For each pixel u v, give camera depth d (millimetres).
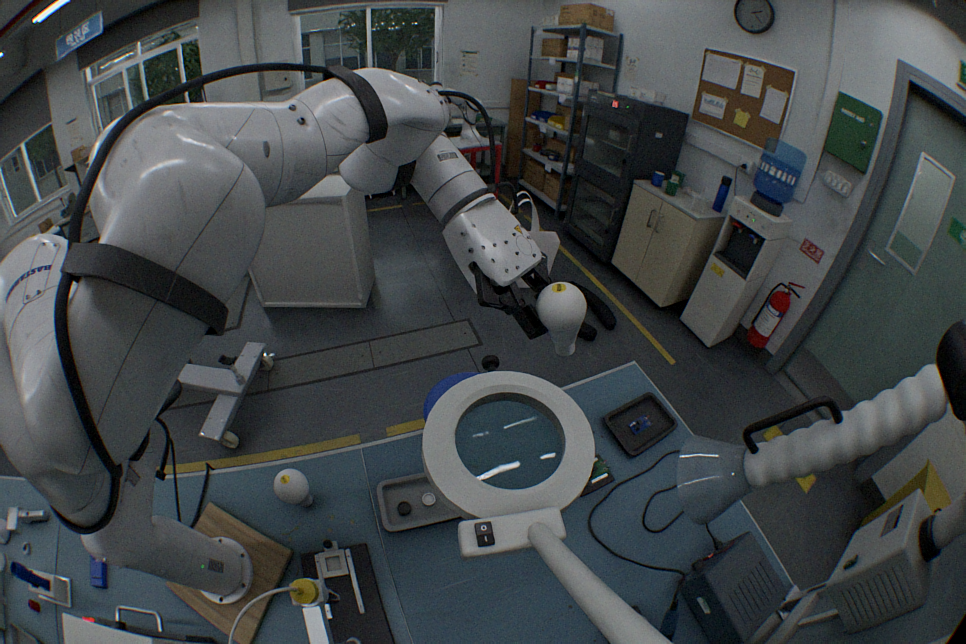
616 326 2061
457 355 1846
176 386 219
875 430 132
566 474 234
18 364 64
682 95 1908
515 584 429
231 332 1891
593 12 2007
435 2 2646
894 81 459
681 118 1894
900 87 439
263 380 1631
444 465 241
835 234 1148
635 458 602
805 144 1177
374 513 517
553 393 296
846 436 159
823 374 1407
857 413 156
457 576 440
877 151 743
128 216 86
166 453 308
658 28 1824
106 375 91
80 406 75
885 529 135
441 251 2673
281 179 206
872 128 686
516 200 456
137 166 89
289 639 320
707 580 328
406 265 2507
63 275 71
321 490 538
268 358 1637
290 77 2695
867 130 720
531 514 203
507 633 365
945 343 80
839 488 1003
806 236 1343
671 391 1659
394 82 250
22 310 73
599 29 2078
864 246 1040
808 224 1312
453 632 366
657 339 1976
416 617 383
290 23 2333
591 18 2040
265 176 192
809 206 1276
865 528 183
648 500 530
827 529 856
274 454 1318
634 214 2176
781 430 1385
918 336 717
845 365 1242
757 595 280
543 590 419
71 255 74
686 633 319
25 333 70
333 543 452
